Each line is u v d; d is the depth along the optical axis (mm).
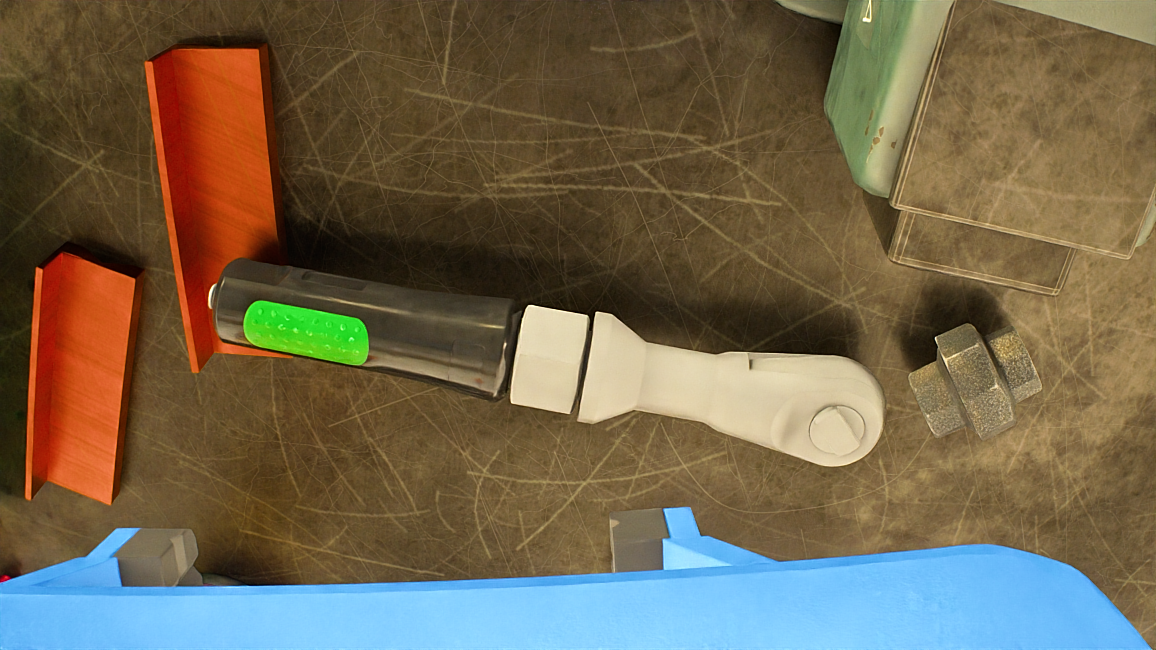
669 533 173
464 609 127
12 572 503
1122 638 107
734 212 377
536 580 136
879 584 127
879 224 302
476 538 459
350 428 437
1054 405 403
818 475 428
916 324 392
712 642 116
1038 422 407
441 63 360
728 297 393
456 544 462
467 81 363
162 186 364
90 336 417
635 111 363
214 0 355
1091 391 398
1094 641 107
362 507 457
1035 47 242
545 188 379
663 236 384
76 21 362
